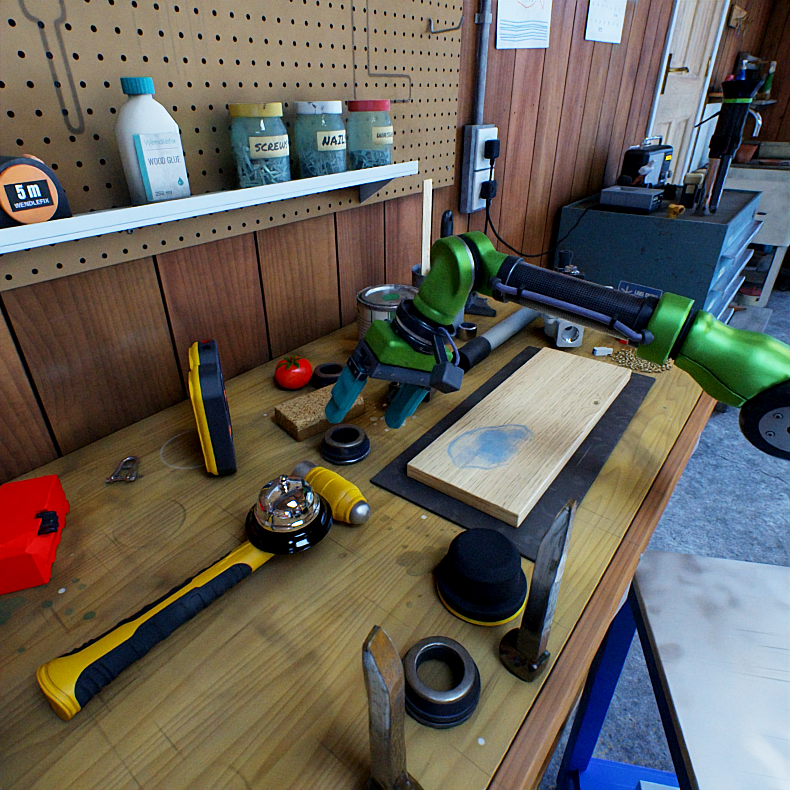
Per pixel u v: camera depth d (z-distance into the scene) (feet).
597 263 5.414
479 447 2.065
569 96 4.942
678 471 2.037
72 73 1.748
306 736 1.216
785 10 11.423
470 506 1.862
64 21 1.688
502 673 1.339
